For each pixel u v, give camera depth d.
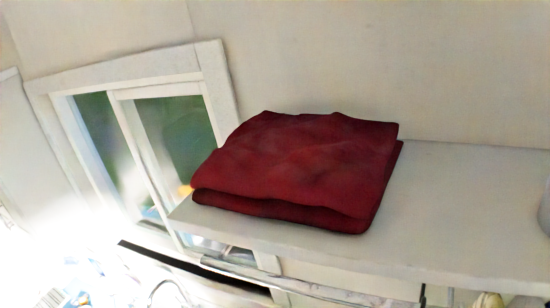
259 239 0.453
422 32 0.493
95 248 1.862
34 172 1.260
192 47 0.694
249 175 0.463
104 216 1.572
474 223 0.390
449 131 0.564
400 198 0.468
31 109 1.222
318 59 0.604
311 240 0.432
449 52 0.490
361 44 0.552
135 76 0.823
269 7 0.584
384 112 0.604
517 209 0.389
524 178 0.438
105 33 0.804
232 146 0.524
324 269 0.947
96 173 1.471
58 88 1.038
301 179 0.429
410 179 0.501
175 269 1.416
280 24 0.595
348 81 0.602
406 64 0.536
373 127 0.529
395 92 0.573
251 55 0.660
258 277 0.552
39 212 1.288
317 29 0.571
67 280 1.822
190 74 0.835
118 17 0.753
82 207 1.505
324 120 0.526
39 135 1.271
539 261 0.309
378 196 0.403
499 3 0.410
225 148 0.530
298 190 0.420
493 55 0.457
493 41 0.446
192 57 0.709
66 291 1.735
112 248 1.613
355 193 0.399
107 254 1.804
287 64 0.637
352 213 0.391
